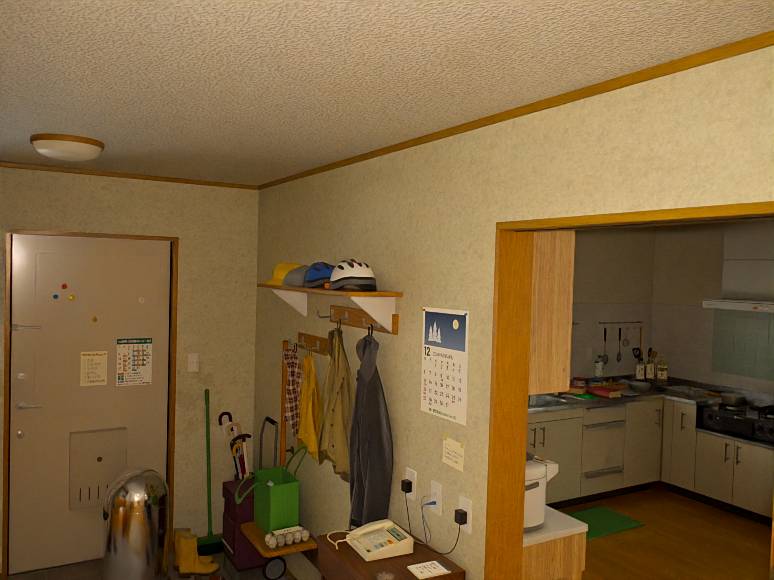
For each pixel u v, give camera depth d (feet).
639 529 15.595
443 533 8.136
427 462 8.462
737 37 4.791
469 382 7.707
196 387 13.815
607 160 5.955
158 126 8.456
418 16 4.567
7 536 12.331
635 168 5.687
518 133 7.004
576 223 6.222
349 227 10.475
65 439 12.802
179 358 13.612
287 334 12.765
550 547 8.231
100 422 13.112
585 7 4.333
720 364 19.057
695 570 13.482
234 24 4.817
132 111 7.663
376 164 9.721
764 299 16.792
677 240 20.355
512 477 7.427
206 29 4.935
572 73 5.753
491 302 7.369
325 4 4.405
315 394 11.132
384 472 9.213
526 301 7.426
